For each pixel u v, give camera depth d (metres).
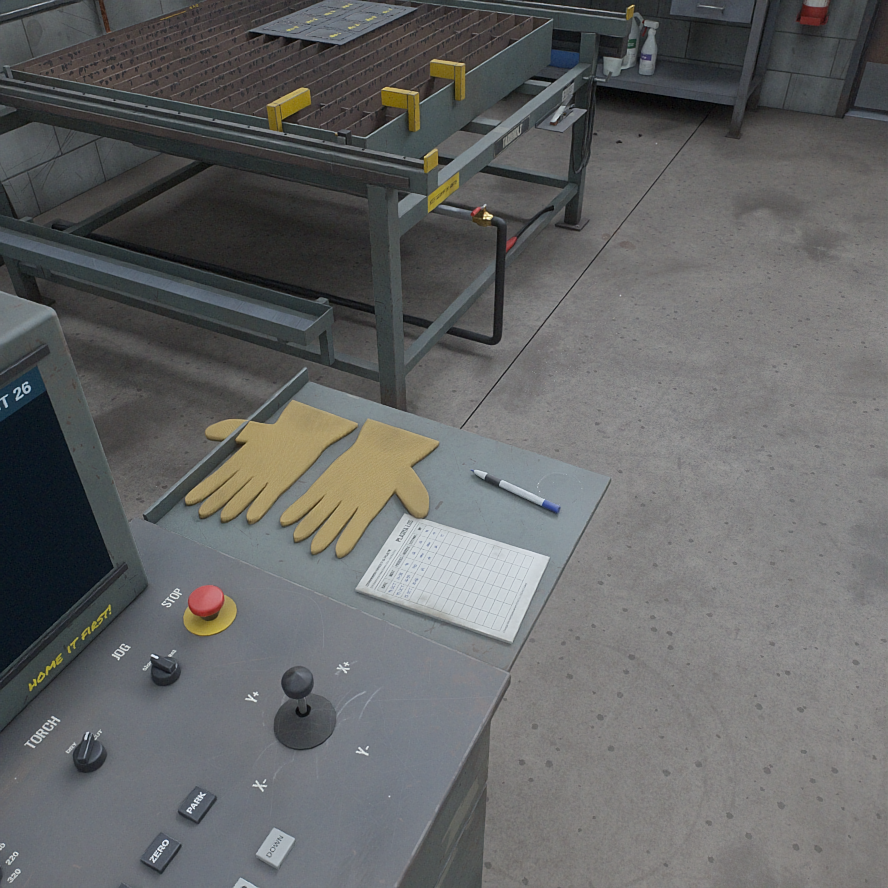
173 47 2.977
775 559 2.268
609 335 3.106
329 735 0.856
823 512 2.404
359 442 1.229
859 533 2.341
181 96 2.567
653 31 4.661
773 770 1.810
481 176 4.210
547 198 4.011
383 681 0.907
